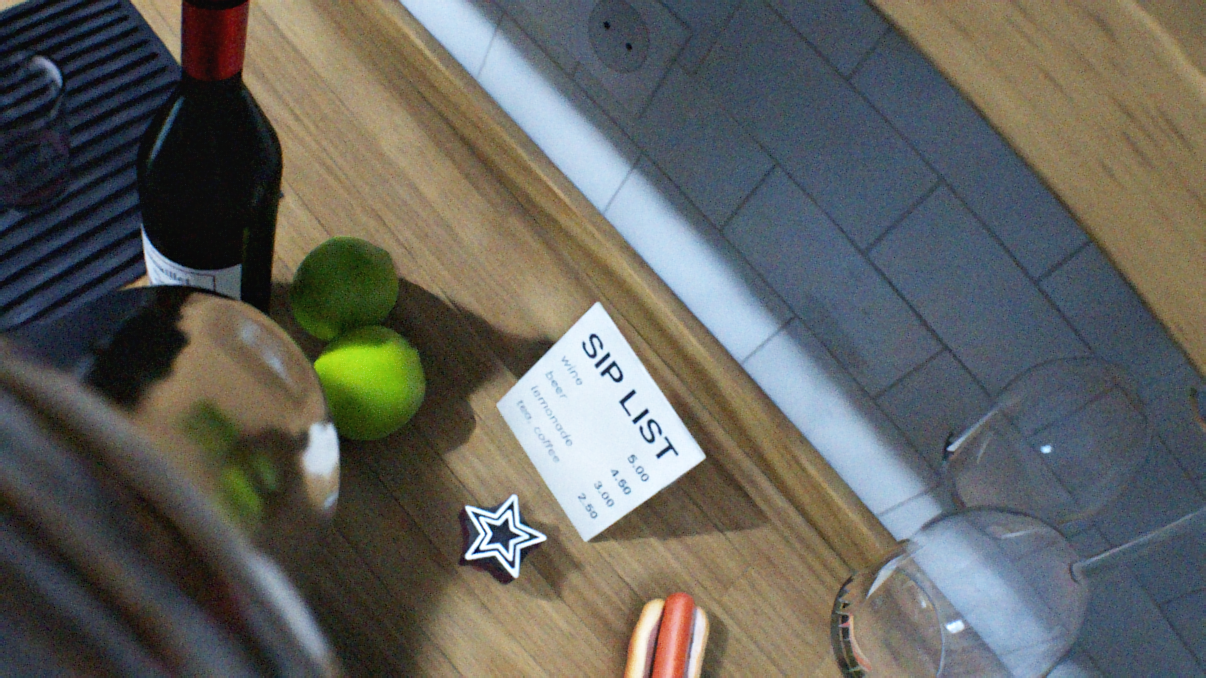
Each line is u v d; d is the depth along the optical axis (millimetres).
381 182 624
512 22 587
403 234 609
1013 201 405
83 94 553
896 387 519
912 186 443
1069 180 115
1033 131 115
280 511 75
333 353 484
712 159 531
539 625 507
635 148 571
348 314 503
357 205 606
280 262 560
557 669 497
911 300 480
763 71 471
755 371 600
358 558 486
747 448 623
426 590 492
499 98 639
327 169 611
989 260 432
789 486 612
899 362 508
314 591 466
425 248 610
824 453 593
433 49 649
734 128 506
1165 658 459
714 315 600
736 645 549
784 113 477
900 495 561
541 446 552
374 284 508
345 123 638
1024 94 113
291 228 575
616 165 591
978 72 117
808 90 458
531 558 527
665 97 530
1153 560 438
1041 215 398
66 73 550
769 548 596
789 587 586
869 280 494
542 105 611
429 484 526
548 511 548
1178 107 98
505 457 555
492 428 562
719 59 487
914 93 414
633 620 532
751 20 459
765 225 529
